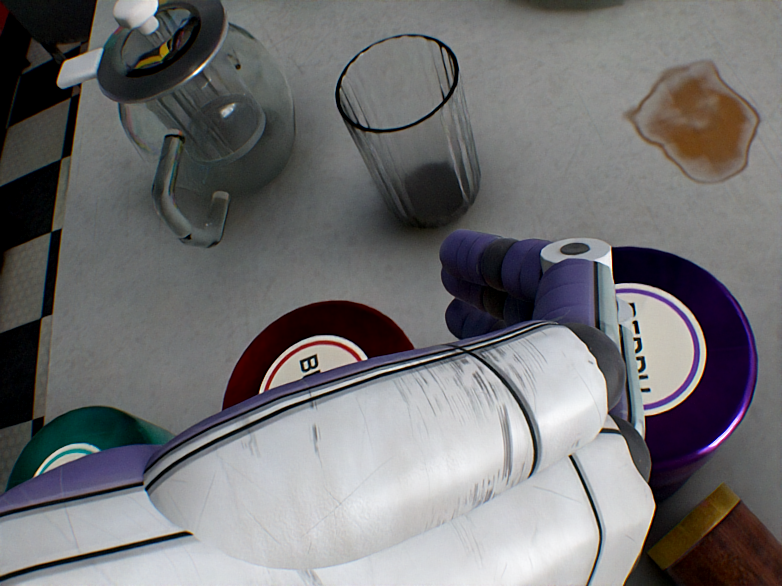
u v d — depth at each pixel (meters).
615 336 0.097
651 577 0.269
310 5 0.520
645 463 0.099
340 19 0.501
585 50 0.419
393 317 0.363
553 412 0.082
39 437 0.258
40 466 0.251
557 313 0.099
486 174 0.393
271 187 0.436
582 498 0.086
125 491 0.068
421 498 0.074
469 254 0.142
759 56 0.380
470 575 0.078
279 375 0.240
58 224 1.854
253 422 0.073
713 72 0.384
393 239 0.388
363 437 0.073
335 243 0.399
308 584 0.069
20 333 1.692
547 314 0.101
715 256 0.329
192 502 0.067
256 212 0.429
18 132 2.152
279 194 0.431
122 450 0.075
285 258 0.404
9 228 1.882
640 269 0.223
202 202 0.447
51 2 1.635
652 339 0.209
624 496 0.091
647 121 0.380
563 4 0.444
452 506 0.077
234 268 0.411
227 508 0.067
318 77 0.476
